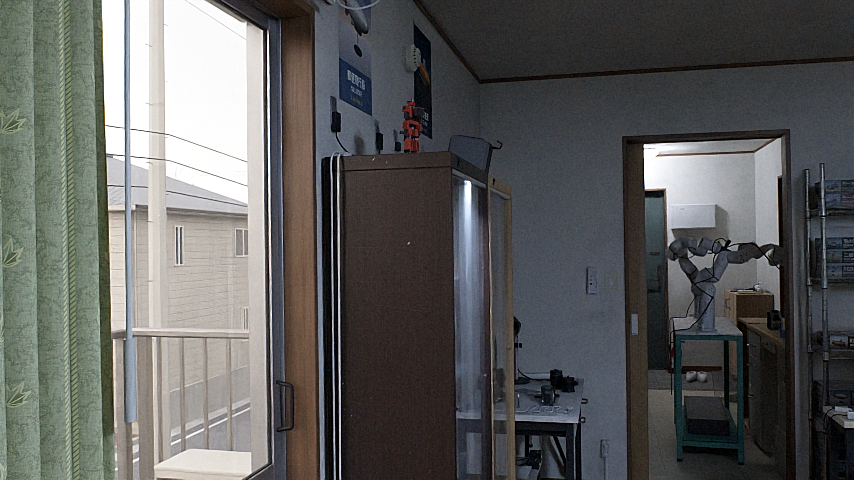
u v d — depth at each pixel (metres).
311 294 1.874
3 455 0.823
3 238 0.865
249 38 1.923
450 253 1.859
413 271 1.882
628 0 3.021
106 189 1.021
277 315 1.882
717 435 4.863
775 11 3.172
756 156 7.944
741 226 8.084
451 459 1.854
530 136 4.379
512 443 3.015
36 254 0.917
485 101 4.446
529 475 3.608
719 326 5.090
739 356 4.695
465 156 2.816
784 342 4.356
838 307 3.964
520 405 3.239
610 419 4.252
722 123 4.118
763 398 5.000
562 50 3.798
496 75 4.343
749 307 7.269
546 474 4.338
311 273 1.874
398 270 1.892
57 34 0.922
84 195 0.970
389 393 1.895
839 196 3.726
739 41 3.650
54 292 0.919
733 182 8.108
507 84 4.415
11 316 0.865
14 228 0.867
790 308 4.016
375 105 2.428
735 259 4.892
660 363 8.390
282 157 1.897
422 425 1.873
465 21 3.286
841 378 3.957
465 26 3.361
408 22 2.857
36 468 0.873
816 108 4.000
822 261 3.687
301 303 1.880
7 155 0.866
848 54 3.910
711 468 4.641
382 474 1.897
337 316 1.931
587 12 3.175
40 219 0.917
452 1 3.013
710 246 5.180
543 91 4.363
